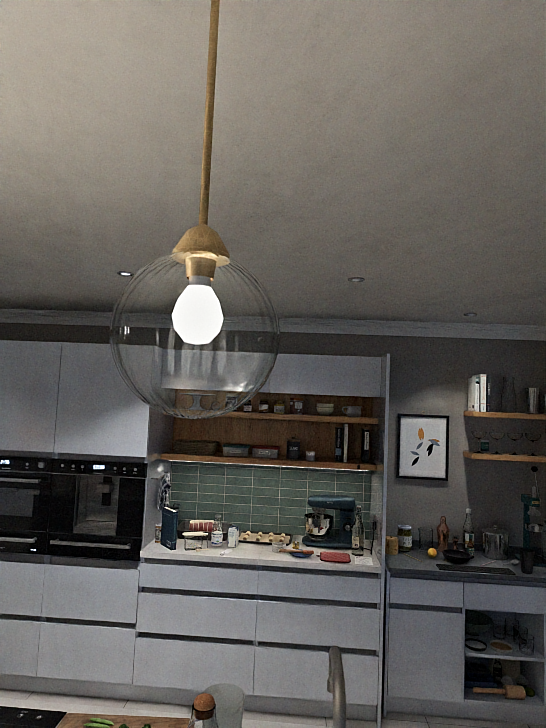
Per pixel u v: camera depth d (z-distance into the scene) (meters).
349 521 3.345
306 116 1.081
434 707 3.052
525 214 1.561
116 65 0.941
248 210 1.627
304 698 2.952
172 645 3.028
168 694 3.064
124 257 2.240
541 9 0.768
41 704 1.505
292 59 0.904
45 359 3.228
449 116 1.058
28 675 3.071
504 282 2.386
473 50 0.862
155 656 3.029
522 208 1.516
